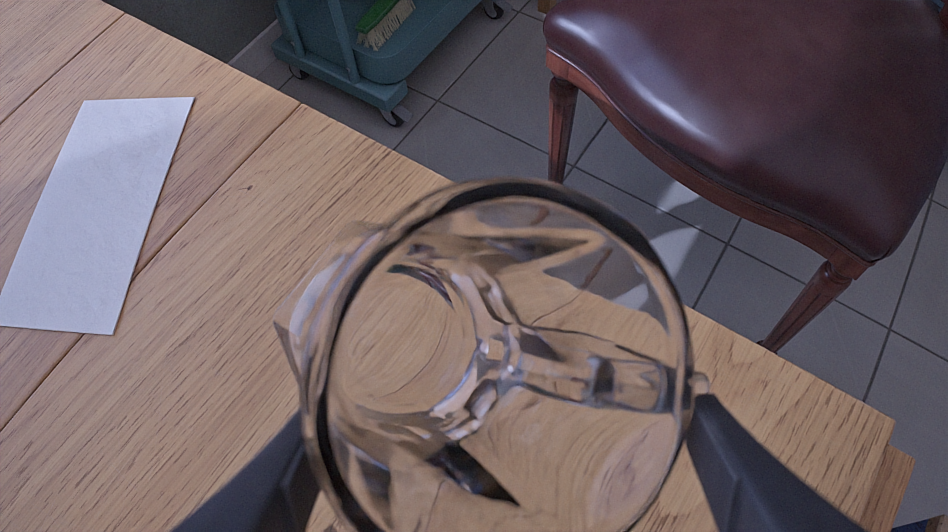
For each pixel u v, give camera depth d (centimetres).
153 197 39.6
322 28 137.1
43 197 40.2
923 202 68.3
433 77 145.0
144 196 39.7
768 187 71.0
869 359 108.2
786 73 71.0
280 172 40.2
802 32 73.7
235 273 36.9
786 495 8.6
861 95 69.3
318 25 137.7
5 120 44.3
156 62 45.9
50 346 35.1
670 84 74.7
